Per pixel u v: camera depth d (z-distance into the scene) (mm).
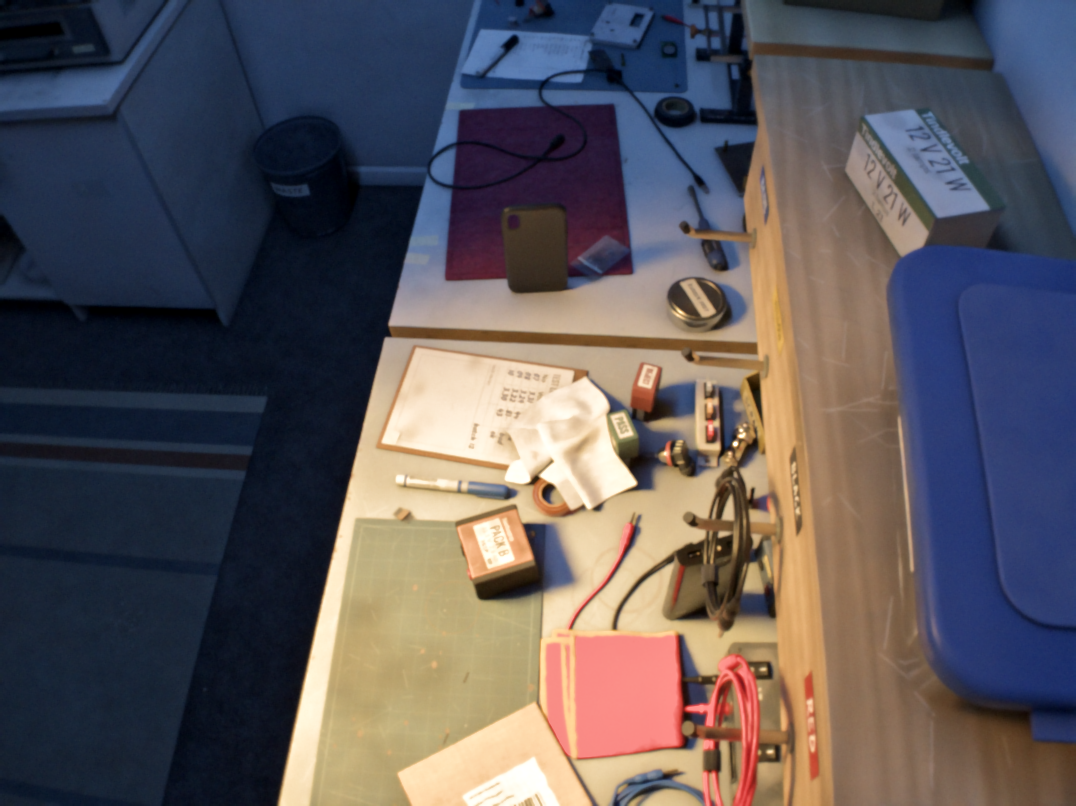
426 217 1184
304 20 2097
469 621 836
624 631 820
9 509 1929
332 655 821
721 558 717
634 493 915
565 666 800
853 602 405
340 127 2388
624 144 1260
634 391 924
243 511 1910
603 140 1261
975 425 353
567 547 882
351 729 776
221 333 2230
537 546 881
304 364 2154
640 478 926
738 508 530
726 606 525
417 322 1071
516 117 1304
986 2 688
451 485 917
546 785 737
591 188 1198
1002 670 290
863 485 443
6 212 1901
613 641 812
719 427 937
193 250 2015
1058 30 563
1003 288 394
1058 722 288
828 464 451
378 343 2183
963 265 407
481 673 805
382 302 2266
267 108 2348
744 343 1034
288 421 2052
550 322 1061
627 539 874
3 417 2094
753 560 863
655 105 1315
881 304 516
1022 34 622
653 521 895
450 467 944
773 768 690
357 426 2035
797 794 434
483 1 1525
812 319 511
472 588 857
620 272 1100
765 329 625
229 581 1808
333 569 877
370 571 872
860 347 497
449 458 948
